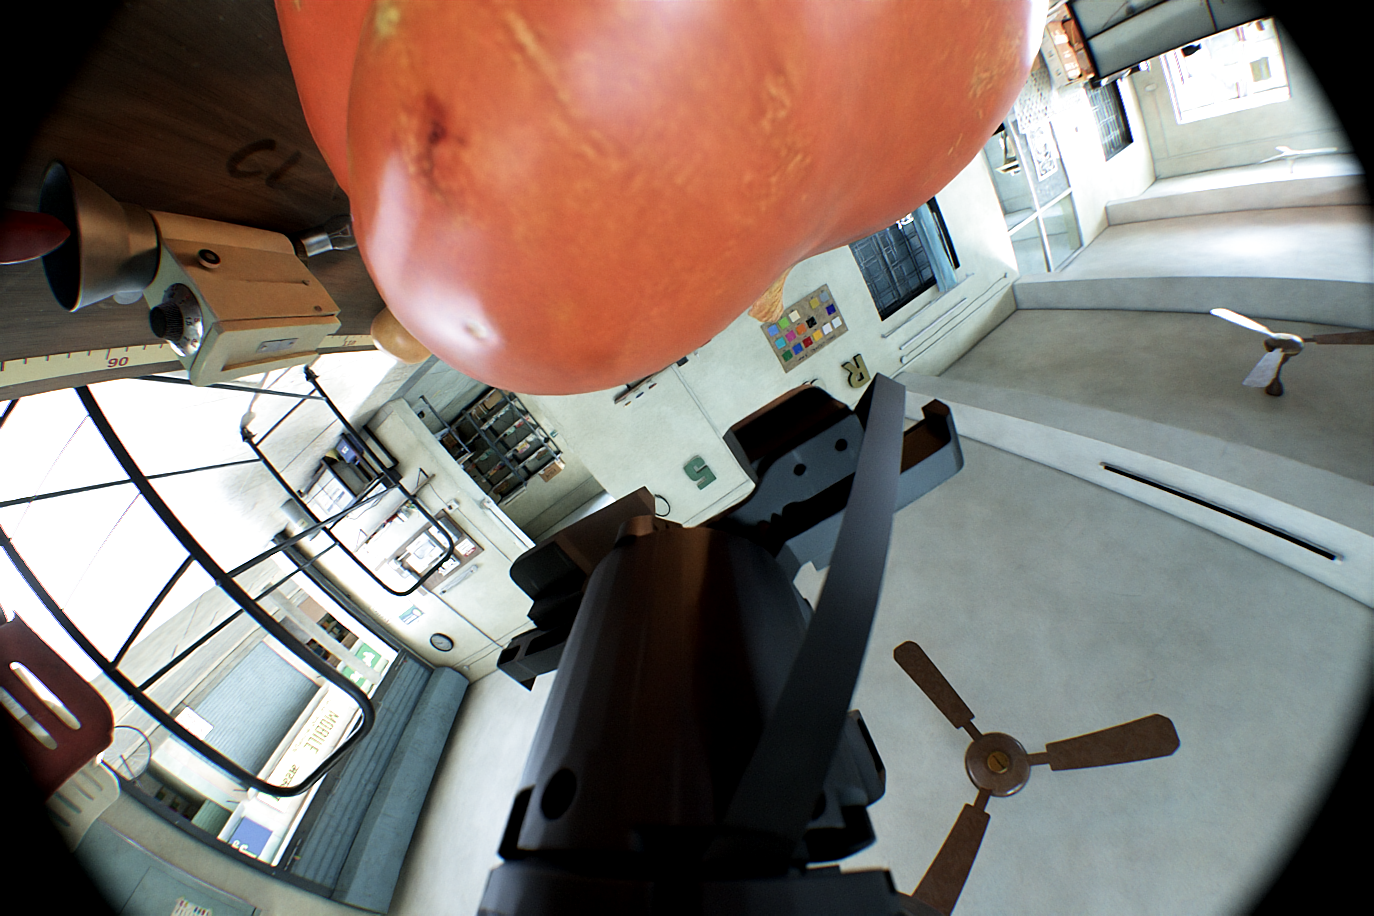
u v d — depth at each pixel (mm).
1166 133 2146
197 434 782
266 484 1601
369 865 1291
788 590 68
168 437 643
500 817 1766
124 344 66
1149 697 614
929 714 1182
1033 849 549
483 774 2209
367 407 2167
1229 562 611
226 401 838
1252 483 535
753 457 84
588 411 2754
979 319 3066
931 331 3018
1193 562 744
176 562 1074
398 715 2563
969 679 1184
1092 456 1312
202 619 1935
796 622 58
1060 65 1704
